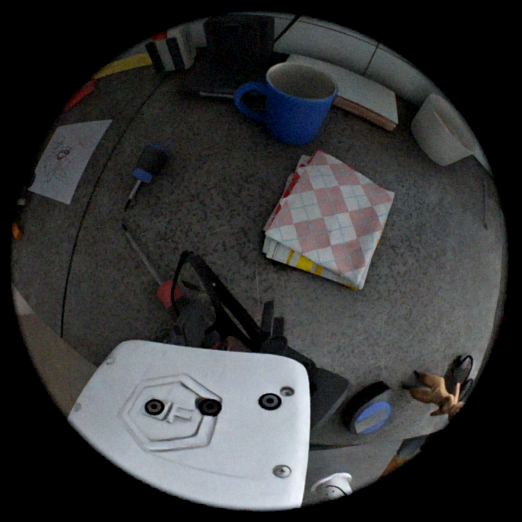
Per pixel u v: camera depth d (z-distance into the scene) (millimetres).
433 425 236
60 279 255
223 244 262
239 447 51
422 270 262
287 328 254
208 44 210
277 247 253
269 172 269
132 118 280
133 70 293
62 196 266
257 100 266
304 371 87
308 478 374
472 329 254
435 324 255
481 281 261
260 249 261
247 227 263
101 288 255
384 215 242
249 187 268
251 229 263
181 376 81
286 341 124
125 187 267
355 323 255
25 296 250
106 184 268
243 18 164
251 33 189
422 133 254
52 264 257
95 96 288
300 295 258
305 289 258
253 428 59
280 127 238
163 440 50
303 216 252
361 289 259
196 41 276
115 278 257
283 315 256
